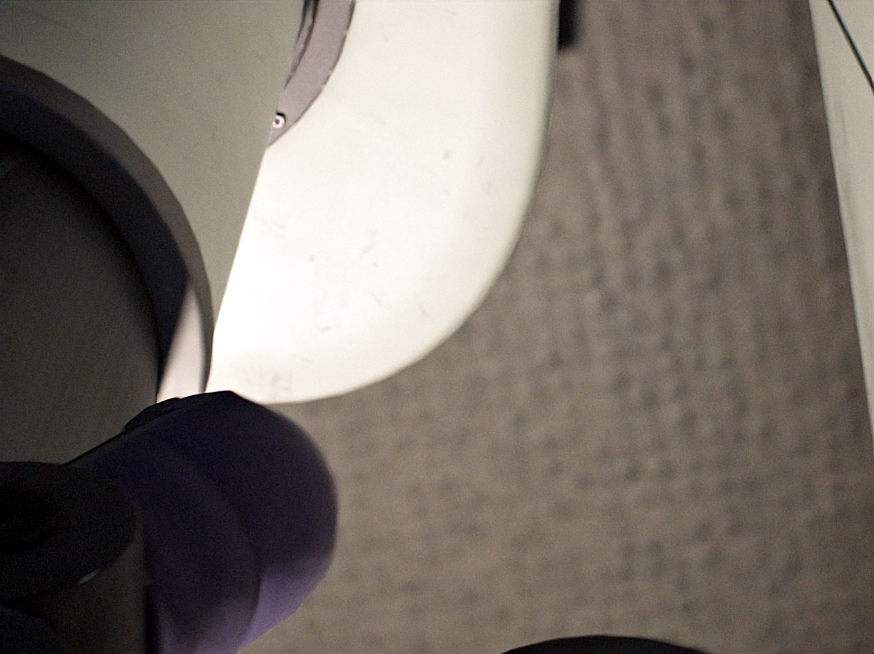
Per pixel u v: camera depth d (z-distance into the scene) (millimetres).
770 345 1200
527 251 1180
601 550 1262
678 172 1157
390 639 1293
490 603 1280
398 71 862
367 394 1221
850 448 1227
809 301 1188
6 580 86
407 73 862
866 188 906
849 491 1240
